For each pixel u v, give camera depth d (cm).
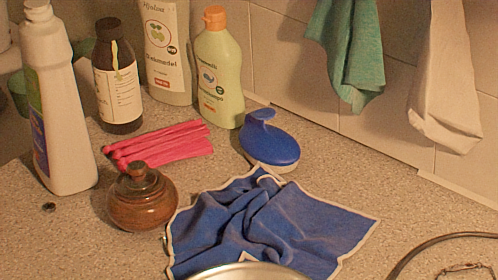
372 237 114.1
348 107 127.3
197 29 139.6
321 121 131.8
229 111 130.1
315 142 129.6
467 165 118.8
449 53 106.9
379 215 117.4
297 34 127.1
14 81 143.1
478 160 117.3
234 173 124.0
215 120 131.9
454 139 115.7
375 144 127.2
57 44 109.4
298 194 118.8
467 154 117.9
